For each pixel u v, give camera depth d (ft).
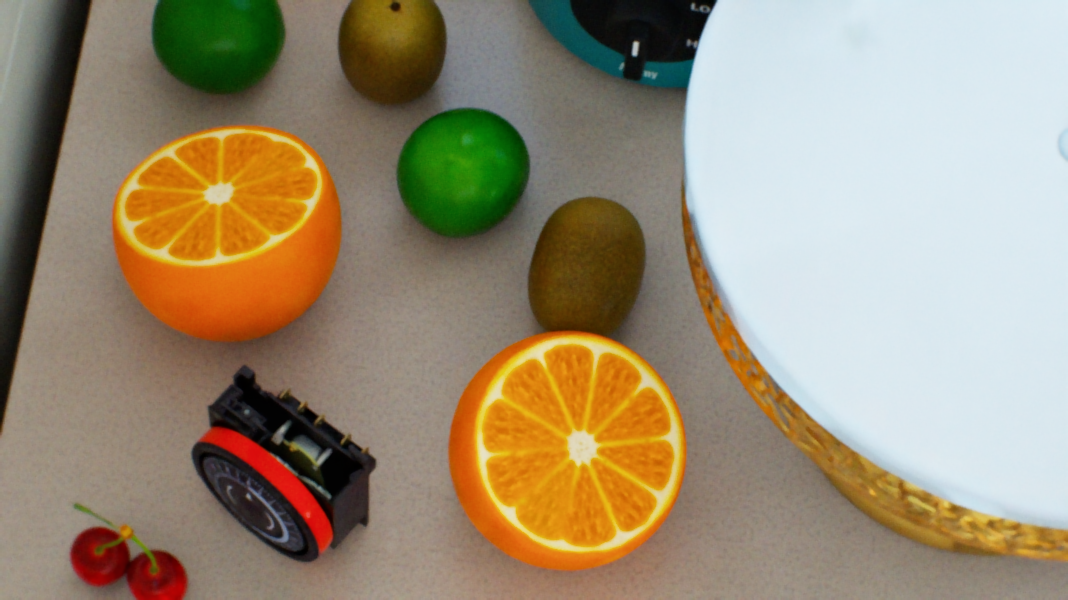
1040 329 3.021
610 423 3.445
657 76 3.860
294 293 3.537
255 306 3.515
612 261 3.633
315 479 3.485
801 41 3.187
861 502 3.618
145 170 3.636
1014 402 2.979
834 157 3.115
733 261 3.048
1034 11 3.218
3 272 3.858
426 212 3.699
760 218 3.074
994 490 2.930
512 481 3.391
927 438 2.955
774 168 3.105
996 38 3.198
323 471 3.477
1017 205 3.094
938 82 3.167
